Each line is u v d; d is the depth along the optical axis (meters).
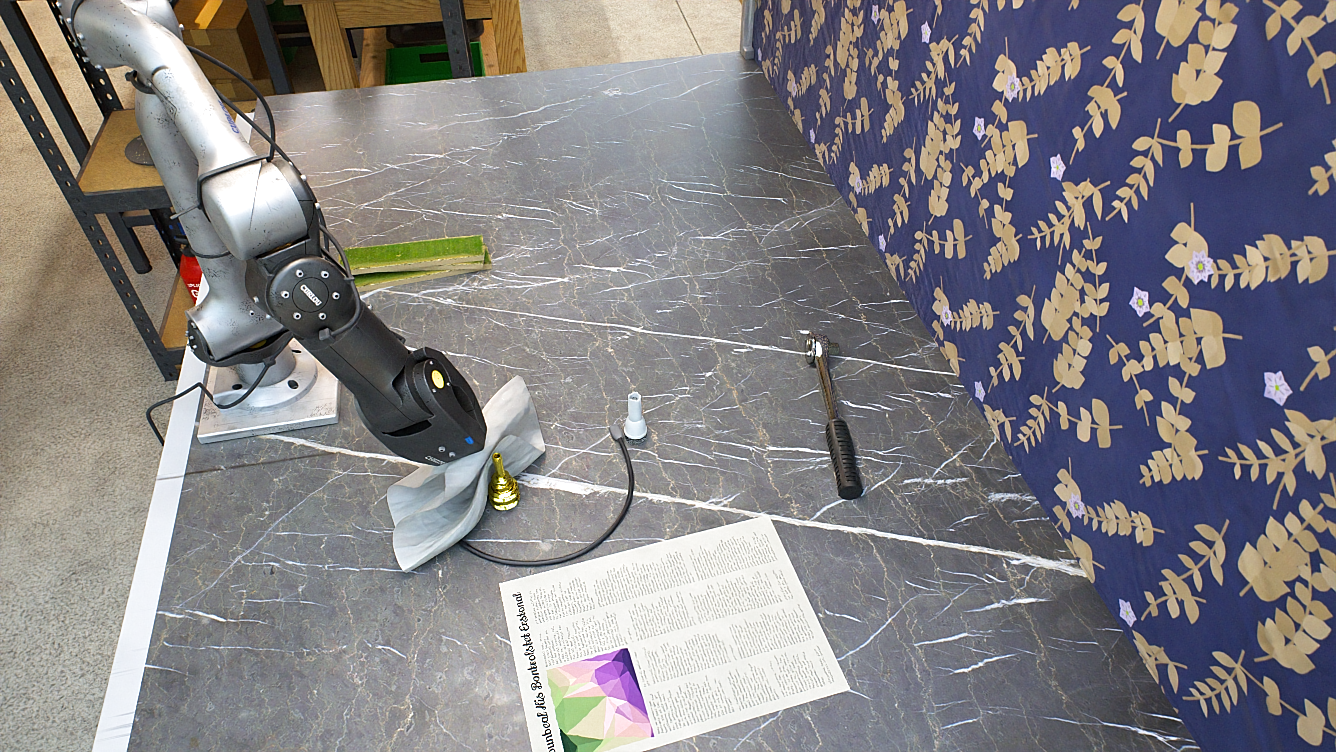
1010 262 1.001
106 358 2.487
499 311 1.252
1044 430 0.986
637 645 0.893
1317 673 0.687
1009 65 0.949
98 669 1.846
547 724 0.838
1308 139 0.624
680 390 1.144
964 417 1.111
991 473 1.049
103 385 2.414
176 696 0.860
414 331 1.223
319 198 1.447
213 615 0.919
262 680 0.870
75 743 1.741
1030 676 0.873
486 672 0.874
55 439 2.281
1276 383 0.679
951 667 0.879
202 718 0.844
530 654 0.887
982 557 0.967
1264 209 0.667
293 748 0.824
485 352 1.193
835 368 1.172
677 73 1.750
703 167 1.514
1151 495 0.833
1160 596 0.844
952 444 1.080
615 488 1.033
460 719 0.842
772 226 1.394
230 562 0.964
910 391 1.142
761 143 1.568
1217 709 0.796
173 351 2.367
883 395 1.137
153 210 2.499
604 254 1.344
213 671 0.877
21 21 2.234
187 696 0.859
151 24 0.745
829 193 1.458
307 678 0.871
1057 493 0.980
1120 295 0.832
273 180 0.738
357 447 1.077
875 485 1.036
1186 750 0.824
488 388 1.146
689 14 4.072
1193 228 0.735
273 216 0.736
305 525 0.997
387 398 0.850
